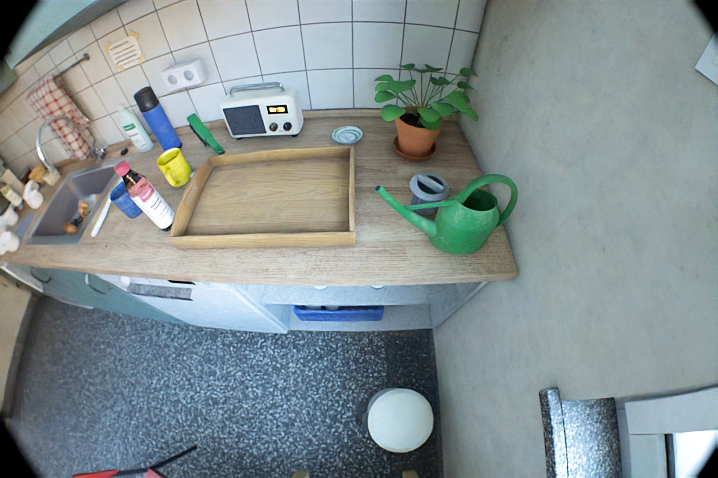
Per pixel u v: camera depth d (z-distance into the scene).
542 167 0.425
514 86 0.475
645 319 0.200
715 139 0.099
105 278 0.623
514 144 0.516
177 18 0.468
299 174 0.664
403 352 1.259
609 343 0.254
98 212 0.612
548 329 0.403
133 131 0.689
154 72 0.594
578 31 0.250
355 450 0.982
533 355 0.438
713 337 0.103
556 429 0.302
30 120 0.526
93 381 0.985
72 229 0.719
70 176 0.744
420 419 0.771
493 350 0.613
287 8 0.516
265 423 1.033
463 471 0.660
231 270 0.515
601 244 0.288
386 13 0.544
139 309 0.968
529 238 0.483
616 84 0.217
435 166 0.702
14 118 0.468
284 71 0.686
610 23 0.186
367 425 0.783
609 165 0.262
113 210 0.615
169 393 1.052
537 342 0.432
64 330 1.126
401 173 0.681
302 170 0.672
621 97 0.215
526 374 0.451
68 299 1.059
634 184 0.222
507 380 0.522
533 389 0.417
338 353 1.253
